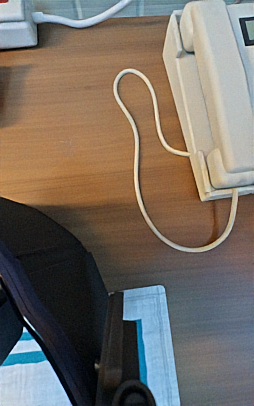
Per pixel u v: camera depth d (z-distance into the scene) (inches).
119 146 7.66
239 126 5.53
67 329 2.80
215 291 6.33
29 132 7.73
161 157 7.58
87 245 6.61
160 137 7.62
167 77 8.66
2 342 2.84
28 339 5.79
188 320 6.08
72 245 5.75
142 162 7.50
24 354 5.69
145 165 7.47
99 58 8.85
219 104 5.61
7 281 2.62
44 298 2.91
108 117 8.01
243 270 6.53
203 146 6.90
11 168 7.29
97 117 8.00
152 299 6.17
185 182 7.33
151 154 7.61
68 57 8.82
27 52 8.83
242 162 5.45
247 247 6.74
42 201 6.98
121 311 2.84
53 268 3.71
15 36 8.20
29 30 8.10
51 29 9.25
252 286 6.40
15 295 2.57
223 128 5.57
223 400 5.56
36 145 7.58
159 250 6.63
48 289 3.15
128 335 2.74
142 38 9.25
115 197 7.10
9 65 8.60
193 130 6.95
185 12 6.53
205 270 6.50
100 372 1.98
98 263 6.47
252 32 6.95
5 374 5.55
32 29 8.23
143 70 8.73
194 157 6.93
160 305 6.13
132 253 6.58
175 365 5.75
